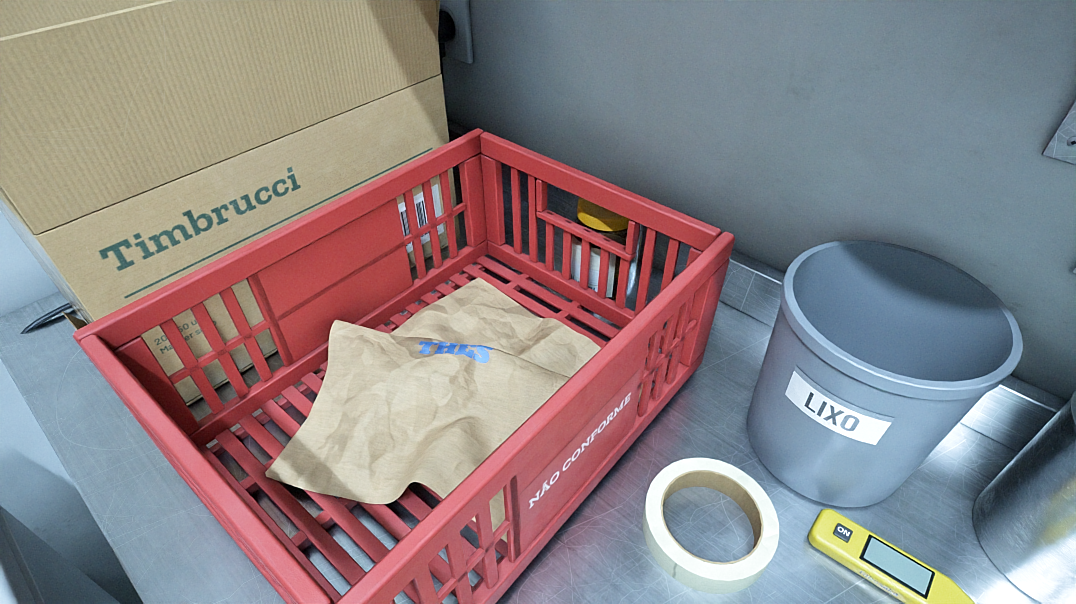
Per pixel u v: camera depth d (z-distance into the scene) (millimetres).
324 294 563
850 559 451
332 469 496
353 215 542
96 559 931
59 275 468
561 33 669
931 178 488
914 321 498
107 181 434
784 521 487
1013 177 450
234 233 529
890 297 503
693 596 444
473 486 323
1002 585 449
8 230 654
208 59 444
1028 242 465
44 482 813
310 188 567
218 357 503
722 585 435
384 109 591
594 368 385
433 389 531
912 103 470
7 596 498
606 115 685
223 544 474
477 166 644
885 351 530
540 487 403
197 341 549
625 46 621
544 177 590
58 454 536
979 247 490
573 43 665
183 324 531
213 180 493
